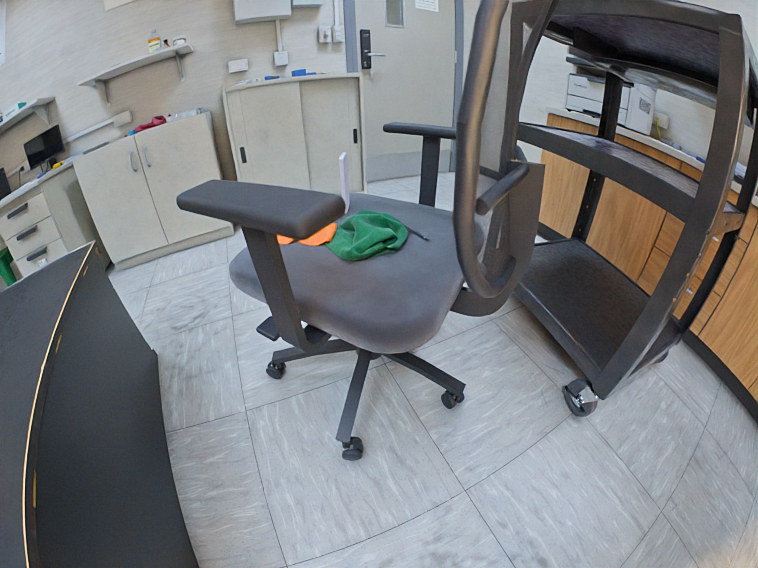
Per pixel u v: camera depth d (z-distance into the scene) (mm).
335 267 534
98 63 1012
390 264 535
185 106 1465
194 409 801
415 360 776
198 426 756
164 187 1349
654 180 371
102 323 597
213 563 462
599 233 1158
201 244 1648
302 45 1513
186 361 951
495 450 674
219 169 1586
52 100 963
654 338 451
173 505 533
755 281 430
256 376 904
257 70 1515
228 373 913
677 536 316
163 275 1407
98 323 574
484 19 151
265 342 1019
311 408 812
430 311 436
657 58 441
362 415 790
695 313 607
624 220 1005
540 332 985
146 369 802
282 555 497
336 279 503
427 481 632
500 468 633
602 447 612
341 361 944
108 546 243
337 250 571
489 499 575
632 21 304
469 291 558
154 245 1496
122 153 1138
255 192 301
